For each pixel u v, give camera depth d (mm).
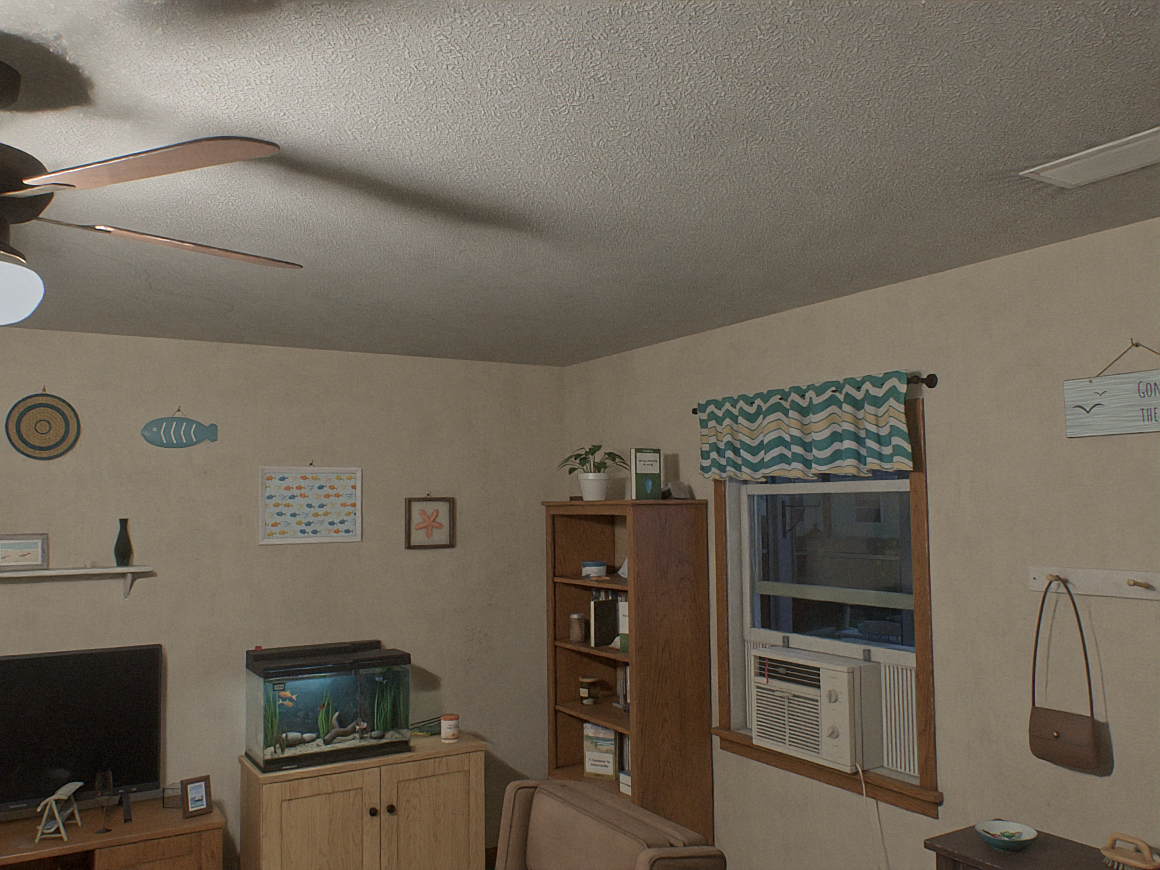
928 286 3064
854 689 3219
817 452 3326
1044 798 2681
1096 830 2551
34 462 3750
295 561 4249
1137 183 2187
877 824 3185
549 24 1432
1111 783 2520
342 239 2572
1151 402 2443
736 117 1788
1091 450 2592
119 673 3689
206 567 4055
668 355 4250
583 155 1975
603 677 4463
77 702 3609
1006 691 2791
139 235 1691
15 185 1489
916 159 2020
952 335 2982
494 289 3195
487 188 2173
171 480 4006
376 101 1697
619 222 2450
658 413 4303
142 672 3731
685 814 3822
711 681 3940
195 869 3545
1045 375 2712
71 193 2164
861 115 1785
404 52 1514
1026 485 2754
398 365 4558
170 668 3956
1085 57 1556
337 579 4341
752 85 1651
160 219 2370
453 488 4663
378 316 3624
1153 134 1875
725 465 3800
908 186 2194
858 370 3307
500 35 1463
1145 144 1926
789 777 3542
